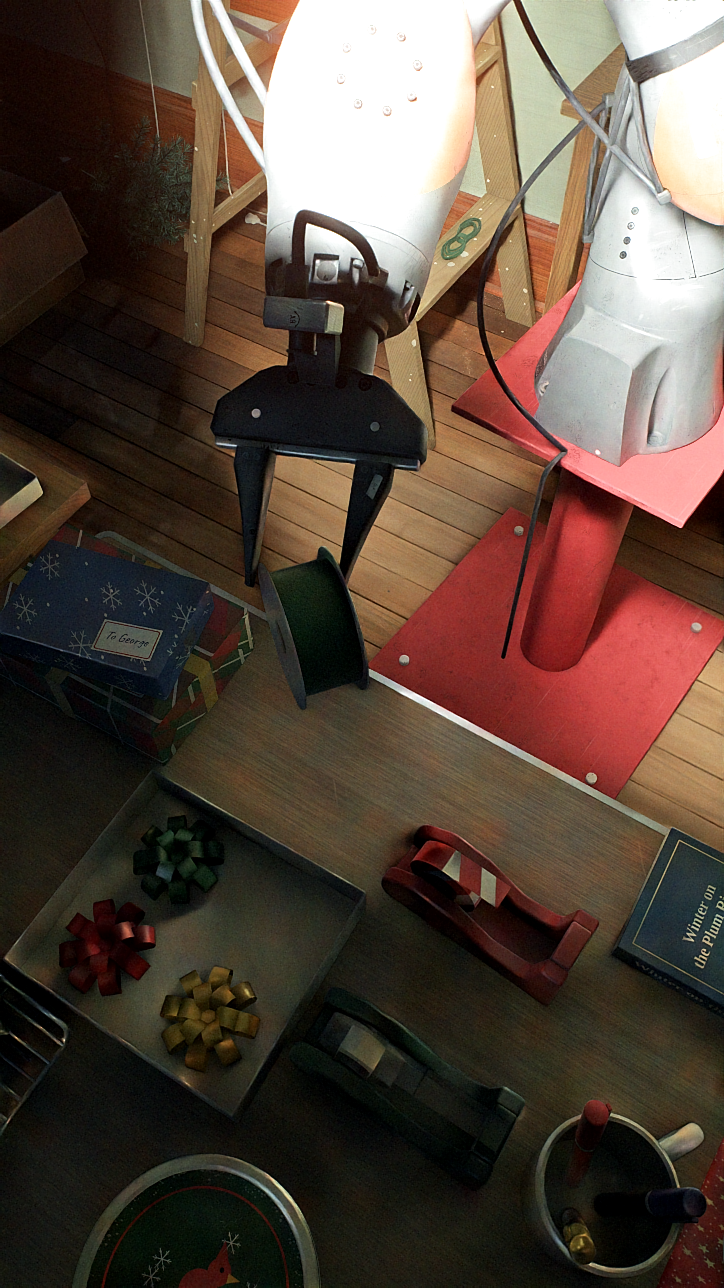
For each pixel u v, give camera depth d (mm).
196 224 1964
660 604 1794
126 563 804
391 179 542
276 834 768
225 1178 576
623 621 1772
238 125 638
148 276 2384
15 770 801
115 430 2078
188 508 1957
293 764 803
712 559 1871
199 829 746
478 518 1932
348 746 812
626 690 1688
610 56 1530
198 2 612
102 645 756
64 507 1000
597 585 1509
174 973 704
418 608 1791
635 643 1744
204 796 787
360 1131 648
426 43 535
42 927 709
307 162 545
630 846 761
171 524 1926
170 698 770
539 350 1282
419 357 1896
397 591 1829
